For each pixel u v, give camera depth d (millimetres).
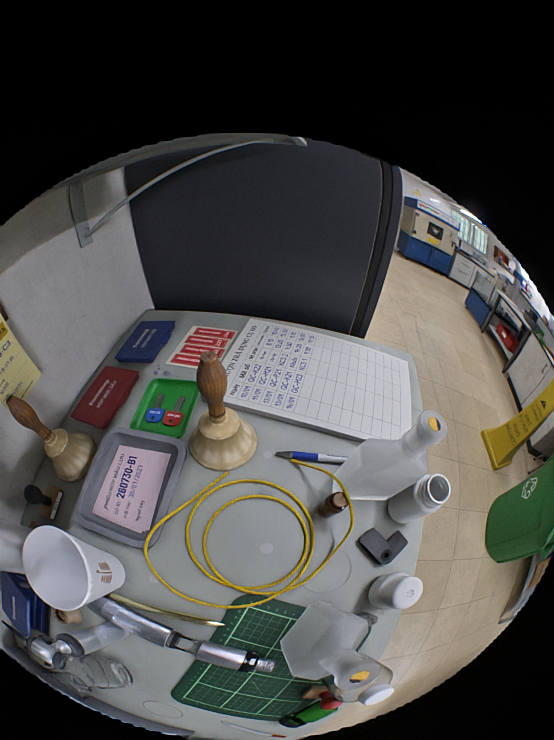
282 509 300
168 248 369
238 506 303
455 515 997
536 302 1356
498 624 435
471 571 816
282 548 278
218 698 162
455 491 1061
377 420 341
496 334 1583
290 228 293
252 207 264
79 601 174
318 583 254
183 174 191
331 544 277
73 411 358
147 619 216
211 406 257
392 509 279
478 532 924
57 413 355
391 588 200
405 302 1929
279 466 326
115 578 220
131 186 204
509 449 961
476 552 867
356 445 337
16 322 208
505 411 1315
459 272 2379
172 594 250
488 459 1132
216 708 148
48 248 182
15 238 104
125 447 336
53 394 334
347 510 296
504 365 1611
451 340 1681
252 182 209
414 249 2495
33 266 180
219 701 158
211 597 250
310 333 427
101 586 181
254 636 221
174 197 248
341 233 275
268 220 286
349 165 117
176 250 373
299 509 299
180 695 161
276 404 355
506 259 1194
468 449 1175
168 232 331
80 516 274
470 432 1230
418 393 380
